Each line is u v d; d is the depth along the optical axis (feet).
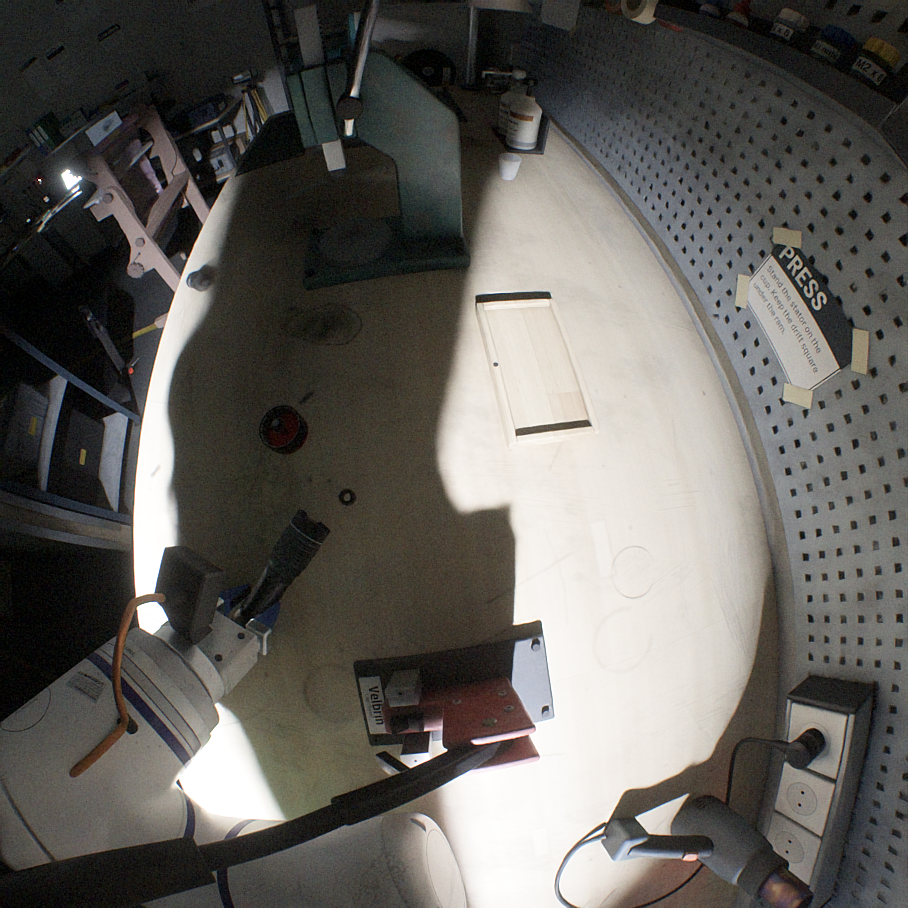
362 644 0.979
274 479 1.120
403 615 1.009
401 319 1.308
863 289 0.428
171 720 0.411
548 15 1.018
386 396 1.211
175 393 1.213
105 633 3.338
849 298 0.493
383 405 1.201
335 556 1.054
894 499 0.436
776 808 0.470
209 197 6.155
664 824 0.731
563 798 0.816
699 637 0.978
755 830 0.417
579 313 1.339
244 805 0.753
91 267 5.719
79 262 5.380
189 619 0.549
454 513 1.101
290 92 0.570
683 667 0.949
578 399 1.179
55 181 3.337
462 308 1.328
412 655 0.960
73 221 3.996
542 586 1.039
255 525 1.073
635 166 1.259
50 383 2.596
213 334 1.297
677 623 0.997
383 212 1.519
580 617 1.011
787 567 0.966
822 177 0.410
